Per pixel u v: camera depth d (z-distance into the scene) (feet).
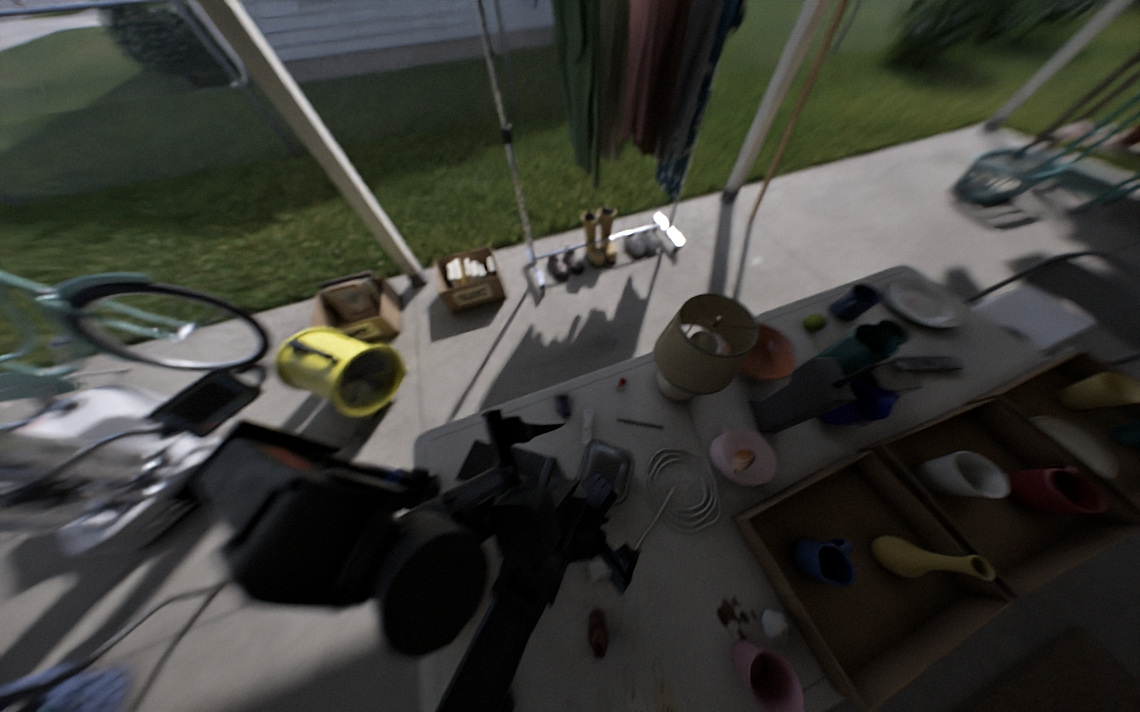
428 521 0.646
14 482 3.044
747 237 7.372
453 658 1.715
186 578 3.899
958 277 6.387
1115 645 3.273
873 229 7.377
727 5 3.644
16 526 3.172
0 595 3.867
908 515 1.944
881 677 1.524
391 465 4.611
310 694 3.276
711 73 4.176
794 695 1.430
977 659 3.250
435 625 0.530
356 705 3.219
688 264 6.903
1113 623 3.369
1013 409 2.182
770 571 1.791
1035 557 1.839
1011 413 2.151
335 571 0.611
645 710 1.577
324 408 5.188
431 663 1.706
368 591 0.558
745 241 7.290
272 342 6.043
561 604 1.831
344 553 0.623
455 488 0.852
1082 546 1.780
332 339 4.594
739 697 1.594
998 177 7.256
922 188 8.293
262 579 0.526
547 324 6.058
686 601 1.818
